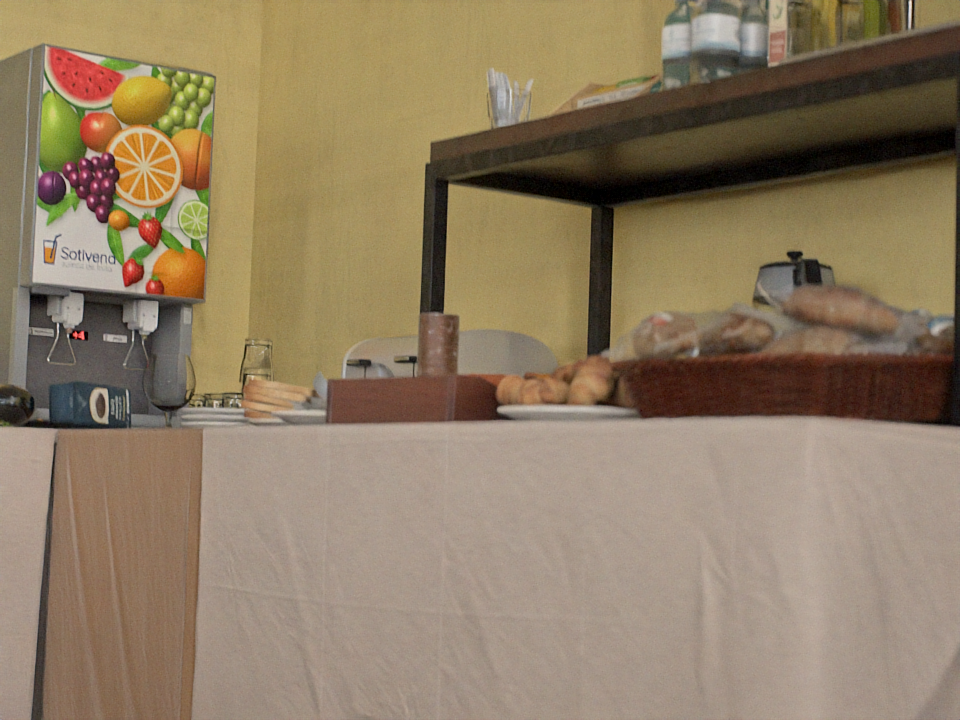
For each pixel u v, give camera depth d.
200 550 2.567
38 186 3.321
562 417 2.104
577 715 1.910
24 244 3.333
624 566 1.870
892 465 1.752
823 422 1.703
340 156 3.783
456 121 3.469
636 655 1.846
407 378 2.256
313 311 3.822
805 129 2.473
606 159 2.743
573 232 3.172
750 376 1.895
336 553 2.292
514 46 3.343
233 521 2.501
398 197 3.604
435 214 2.796
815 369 1.853
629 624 1.857
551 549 1.963
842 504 1.701
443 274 2.801
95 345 3.565
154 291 3.457
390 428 2.219
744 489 1.744
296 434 2.388
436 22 3.545
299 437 2.382
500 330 3.016
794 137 2.529
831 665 1.675
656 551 1.834
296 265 3.889
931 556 1.779
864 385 1.910
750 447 1.741
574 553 1.932
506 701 2.005
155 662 2.659
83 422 3.065
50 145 3.338
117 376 3.592
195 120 3.524
